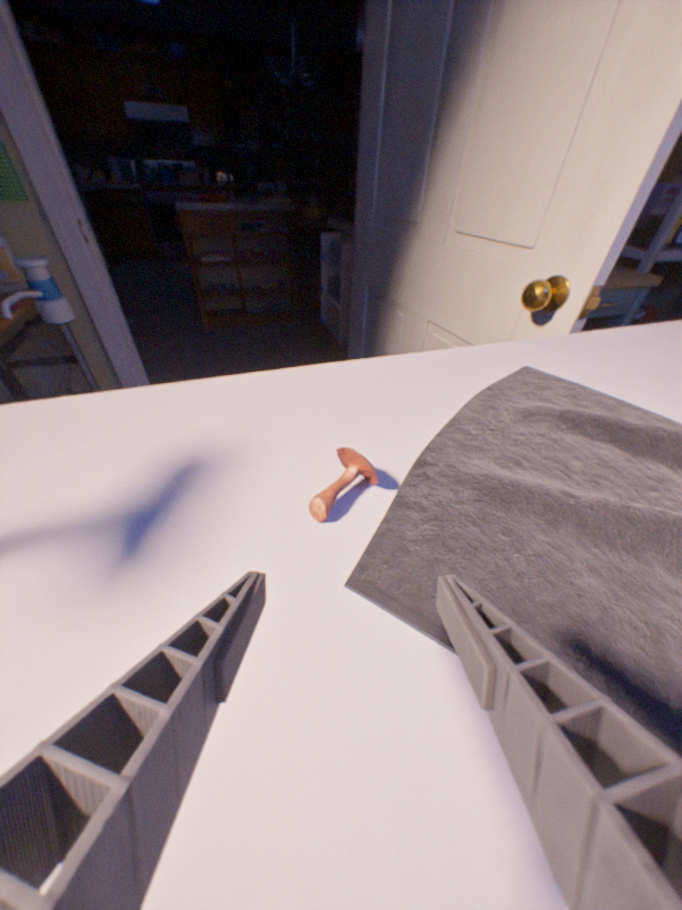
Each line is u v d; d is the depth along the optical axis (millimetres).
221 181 4848
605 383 392
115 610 171
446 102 713
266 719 139
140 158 4700
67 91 3922
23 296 776
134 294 3630
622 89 448
